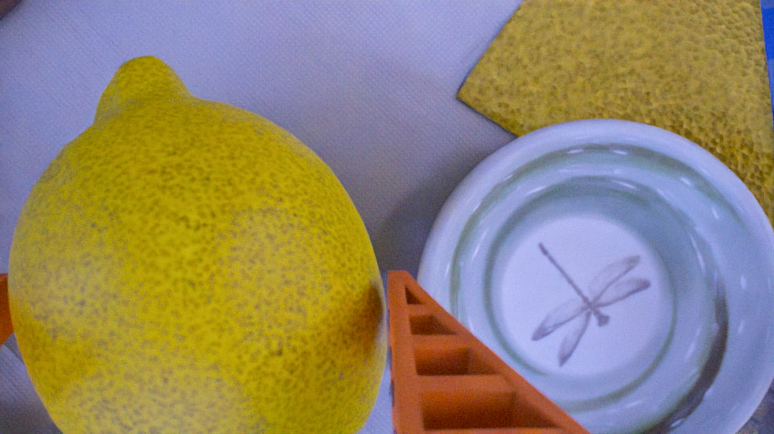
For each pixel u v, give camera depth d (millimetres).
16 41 154
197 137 94
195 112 100
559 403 142
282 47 154
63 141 154
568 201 143
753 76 153
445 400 68
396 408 66
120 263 81
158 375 81
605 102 152
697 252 141
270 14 154
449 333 84
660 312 143
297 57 154
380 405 152
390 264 153
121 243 82
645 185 140
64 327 83
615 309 144
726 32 153
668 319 143
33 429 152
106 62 154
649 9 153
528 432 59
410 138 153
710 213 136
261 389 85
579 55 153
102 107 111
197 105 104
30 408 152
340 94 154
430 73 154
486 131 153
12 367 153
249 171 93
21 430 152
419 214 153
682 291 143
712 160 128
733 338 136
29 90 154
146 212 83
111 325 81
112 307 81
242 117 105
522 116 152
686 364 141
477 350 77
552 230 144
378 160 153
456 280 140
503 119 152
